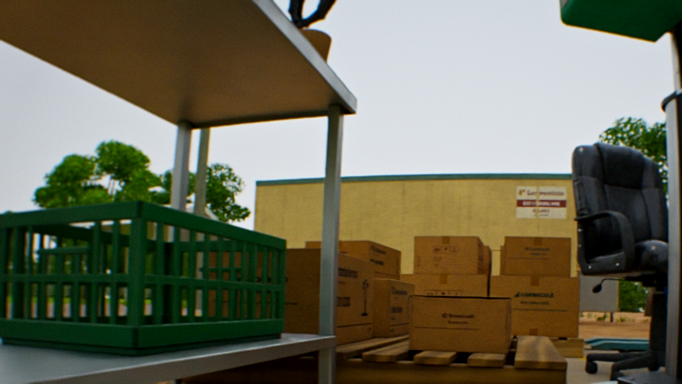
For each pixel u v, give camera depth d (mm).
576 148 2226
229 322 952
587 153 2198
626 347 3037
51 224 730
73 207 719
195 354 769
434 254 3080
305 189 9229
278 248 1144
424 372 1366
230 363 838
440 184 8798
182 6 791
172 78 1091
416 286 3075
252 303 1044
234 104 1280
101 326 709
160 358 696
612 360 2127
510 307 1629
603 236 2126
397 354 1389
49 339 731
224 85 1154
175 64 1020
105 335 708
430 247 3083
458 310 1502
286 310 1478
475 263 3038
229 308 959
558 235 8466
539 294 2952
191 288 832
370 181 9013
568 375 2125
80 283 724
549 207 8484
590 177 2175
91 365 584
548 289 2942
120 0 746
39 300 848
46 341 741
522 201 8560
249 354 901
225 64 1040
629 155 2257
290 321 1476
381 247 2178
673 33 936
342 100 1239
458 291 3032
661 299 1992
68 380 498
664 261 1714
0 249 755
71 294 931
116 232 705
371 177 8996
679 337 945
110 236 1030
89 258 974
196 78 1102
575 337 2920
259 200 9394
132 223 699
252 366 1453
